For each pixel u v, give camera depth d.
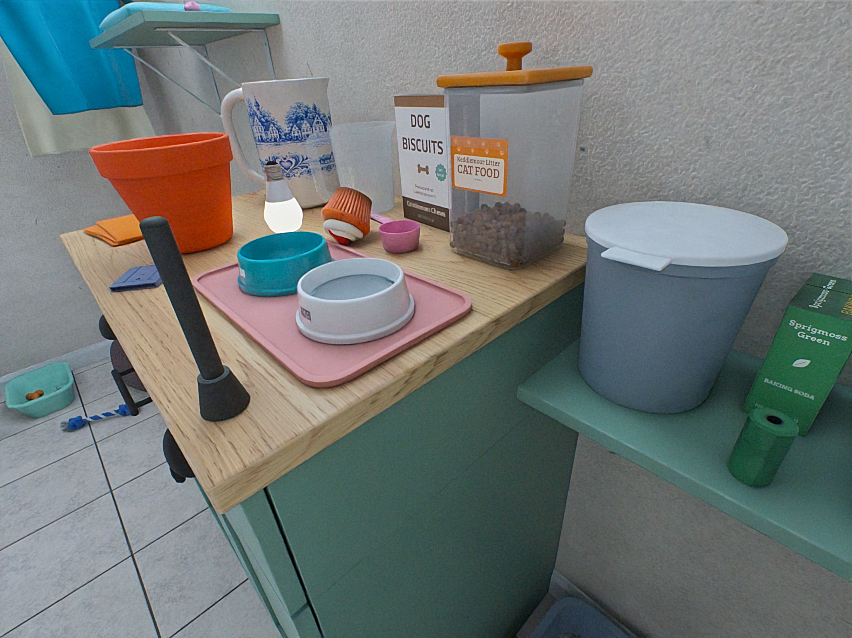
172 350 0.406
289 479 0.317
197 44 1.258
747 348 0.509
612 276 0.389
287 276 0.483
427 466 0.446
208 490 0.265
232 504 0.279
